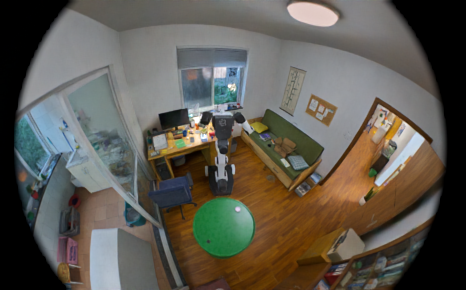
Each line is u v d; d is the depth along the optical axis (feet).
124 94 4.559
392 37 0.878
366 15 0.880
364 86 4.113
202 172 8.623
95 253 1.987
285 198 7.417
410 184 1.890
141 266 3.086
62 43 0.663
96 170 5.323
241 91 9.302
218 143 5.501
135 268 2.695
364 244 2.653
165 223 5.748
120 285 1.608
